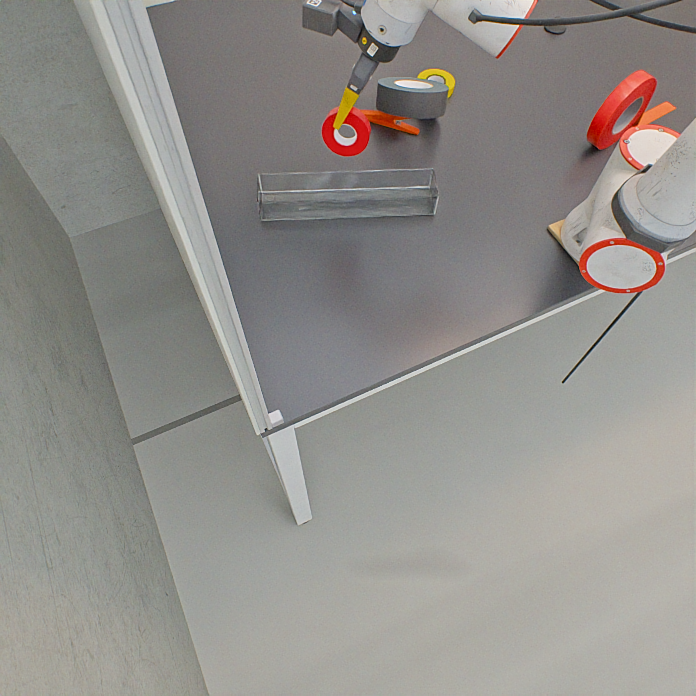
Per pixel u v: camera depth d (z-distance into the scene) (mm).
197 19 1357
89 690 766
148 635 1104
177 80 1242
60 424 1101
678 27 668
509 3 639
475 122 1196
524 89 1255
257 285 974
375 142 1159
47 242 1658
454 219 1059
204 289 497
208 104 1205
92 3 274
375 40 731
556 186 1108
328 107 1209
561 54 1322
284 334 926
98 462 1251
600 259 810
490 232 1046
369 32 726
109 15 283
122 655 932
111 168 1903
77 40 1530
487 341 995
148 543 1390
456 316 952
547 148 1162
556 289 984
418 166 1127
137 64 309
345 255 1011
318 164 1123
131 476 1500
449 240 1034
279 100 1217
